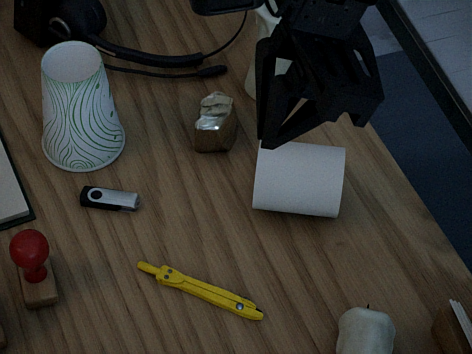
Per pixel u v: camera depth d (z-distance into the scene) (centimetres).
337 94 59.8
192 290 81.9
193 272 83.8
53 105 84.8
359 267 84.6
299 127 69.0
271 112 67.1
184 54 100.1
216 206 88.2
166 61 96.6
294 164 83.4
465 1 113.7
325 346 79.8
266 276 83.8
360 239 86.4
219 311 81.5
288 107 71.3
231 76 98.4
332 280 83.7
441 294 83.2
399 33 115.8
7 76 97.5
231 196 89.0
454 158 156.9
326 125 94.7
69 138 87.1
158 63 96.8
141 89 96.9
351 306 82.2
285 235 86.5
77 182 89.5
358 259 85.1
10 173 88.5
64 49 85.4
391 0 115.1
